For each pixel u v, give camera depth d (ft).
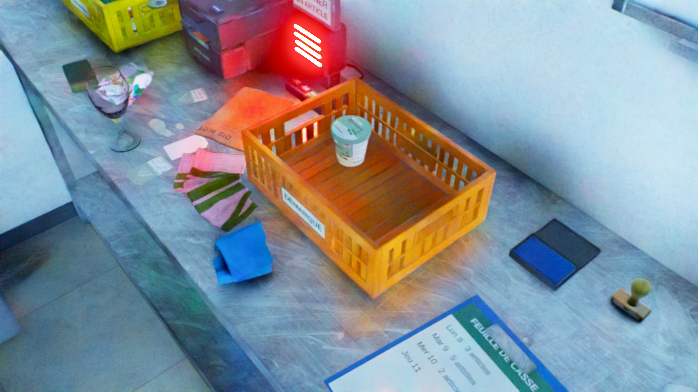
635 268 3.739
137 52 5.416
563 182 4.109
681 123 3.264
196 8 4.869
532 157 4.226
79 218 7.992
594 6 3.347
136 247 6.798
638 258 3.796
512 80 4.049
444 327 3.411
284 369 3.228
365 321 3.446
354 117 4.268
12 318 6.557
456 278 3.669
